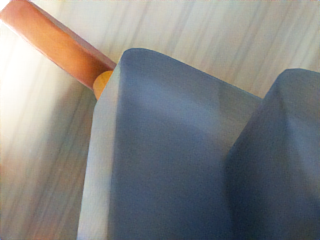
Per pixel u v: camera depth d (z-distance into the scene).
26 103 0.096
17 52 0.093
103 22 0.094
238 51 0.100
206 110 0.059
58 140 0.100
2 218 0.103
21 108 0.096
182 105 0.058
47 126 0.098
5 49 0.092
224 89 0.064
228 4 0.097
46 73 0.095
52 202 0.104
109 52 0.096
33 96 0.096
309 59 0.103
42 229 0.105
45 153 0.100
